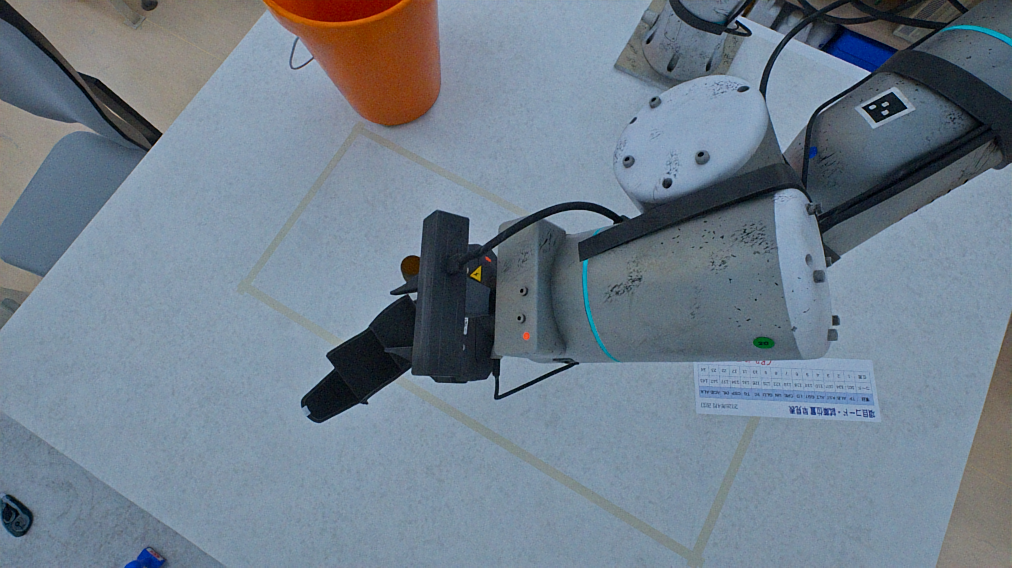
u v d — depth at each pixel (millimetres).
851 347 737
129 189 809
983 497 1473
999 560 1429
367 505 682
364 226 790
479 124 838
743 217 227
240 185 810
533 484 689
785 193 224
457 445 702
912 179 287
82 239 786
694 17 730
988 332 743
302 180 812
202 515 679
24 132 1807
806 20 402
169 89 1853
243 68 869
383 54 635
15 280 1659
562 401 718
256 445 703
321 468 695
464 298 329
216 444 704
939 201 799
